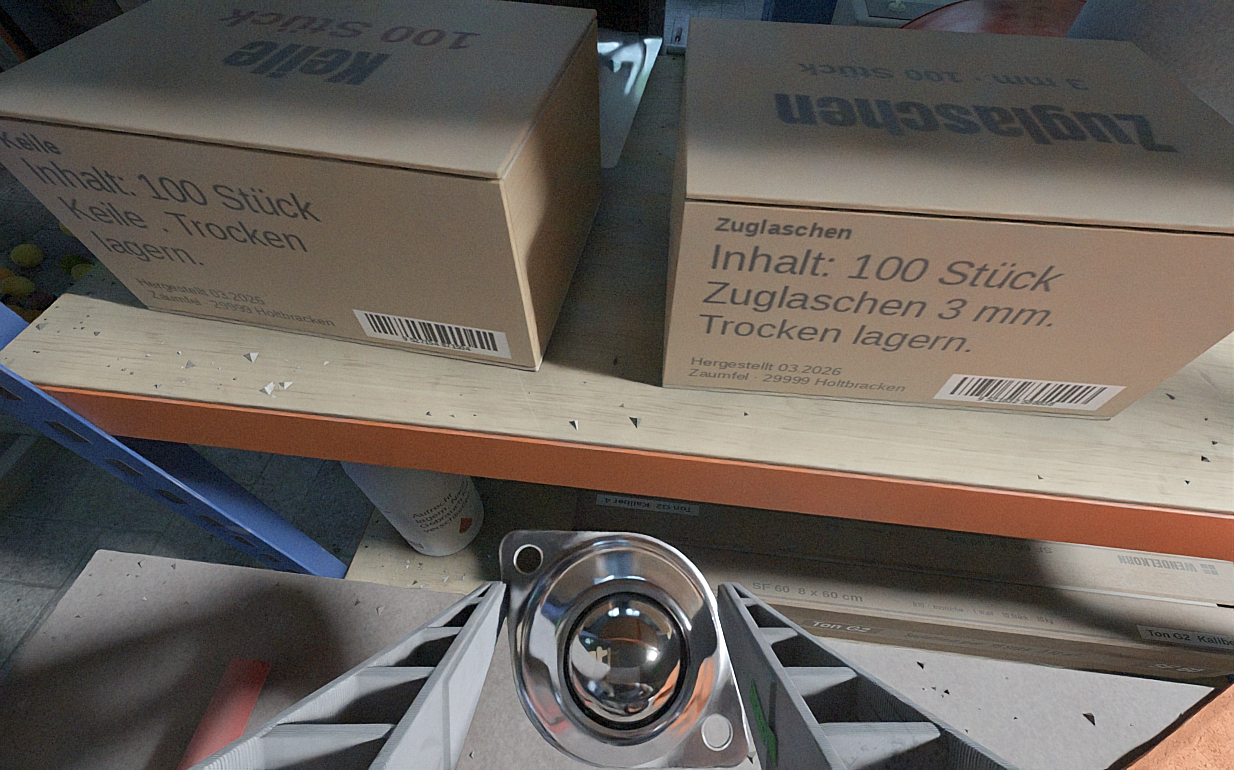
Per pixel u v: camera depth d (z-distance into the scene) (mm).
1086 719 205
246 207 191
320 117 178
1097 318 184
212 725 185
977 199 158
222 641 215
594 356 247
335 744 69
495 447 229
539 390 235
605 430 223
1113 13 279
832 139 177
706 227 166
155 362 239
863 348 206
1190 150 178
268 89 189
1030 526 232
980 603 450
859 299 186
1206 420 233
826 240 167
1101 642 435
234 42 212
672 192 305
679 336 208
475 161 164
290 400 229
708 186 158
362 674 84
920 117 187
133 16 225
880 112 189
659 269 285
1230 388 245
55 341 245
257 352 244
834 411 232
